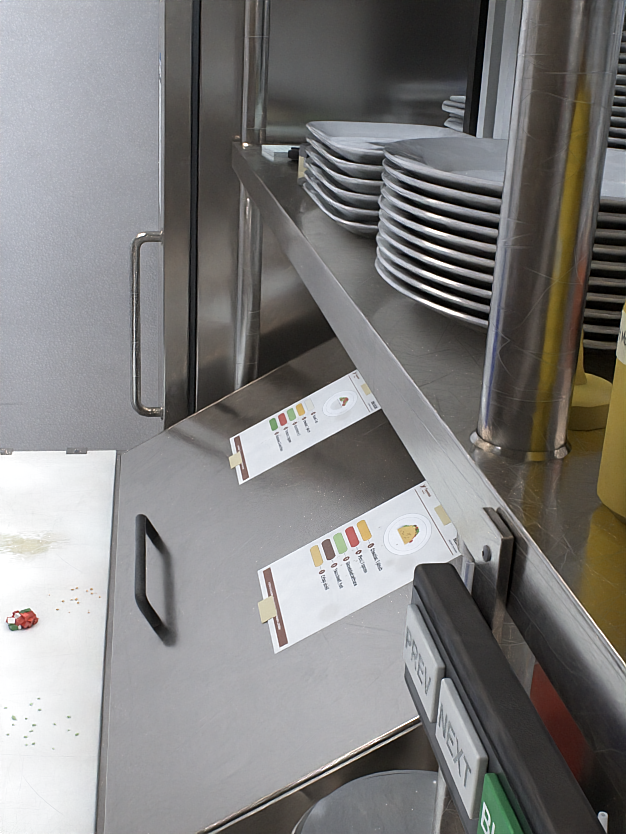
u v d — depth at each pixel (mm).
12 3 2215
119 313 2482
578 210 429
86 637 1256
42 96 2289
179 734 1000
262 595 1145
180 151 1708
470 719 377
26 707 1122
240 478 1434
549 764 335
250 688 1009
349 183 904
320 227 986
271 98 1698
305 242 928
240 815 868
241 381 1776
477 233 586
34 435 2555
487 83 1325
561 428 466
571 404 470
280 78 1689
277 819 865
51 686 1160
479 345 632
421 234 655
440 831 549
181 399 1855
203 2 1632
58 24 2243
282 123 1715
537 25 410
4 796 990
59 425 2556
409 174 686
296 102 1706
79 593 1352
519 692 372
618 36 412
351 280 781
